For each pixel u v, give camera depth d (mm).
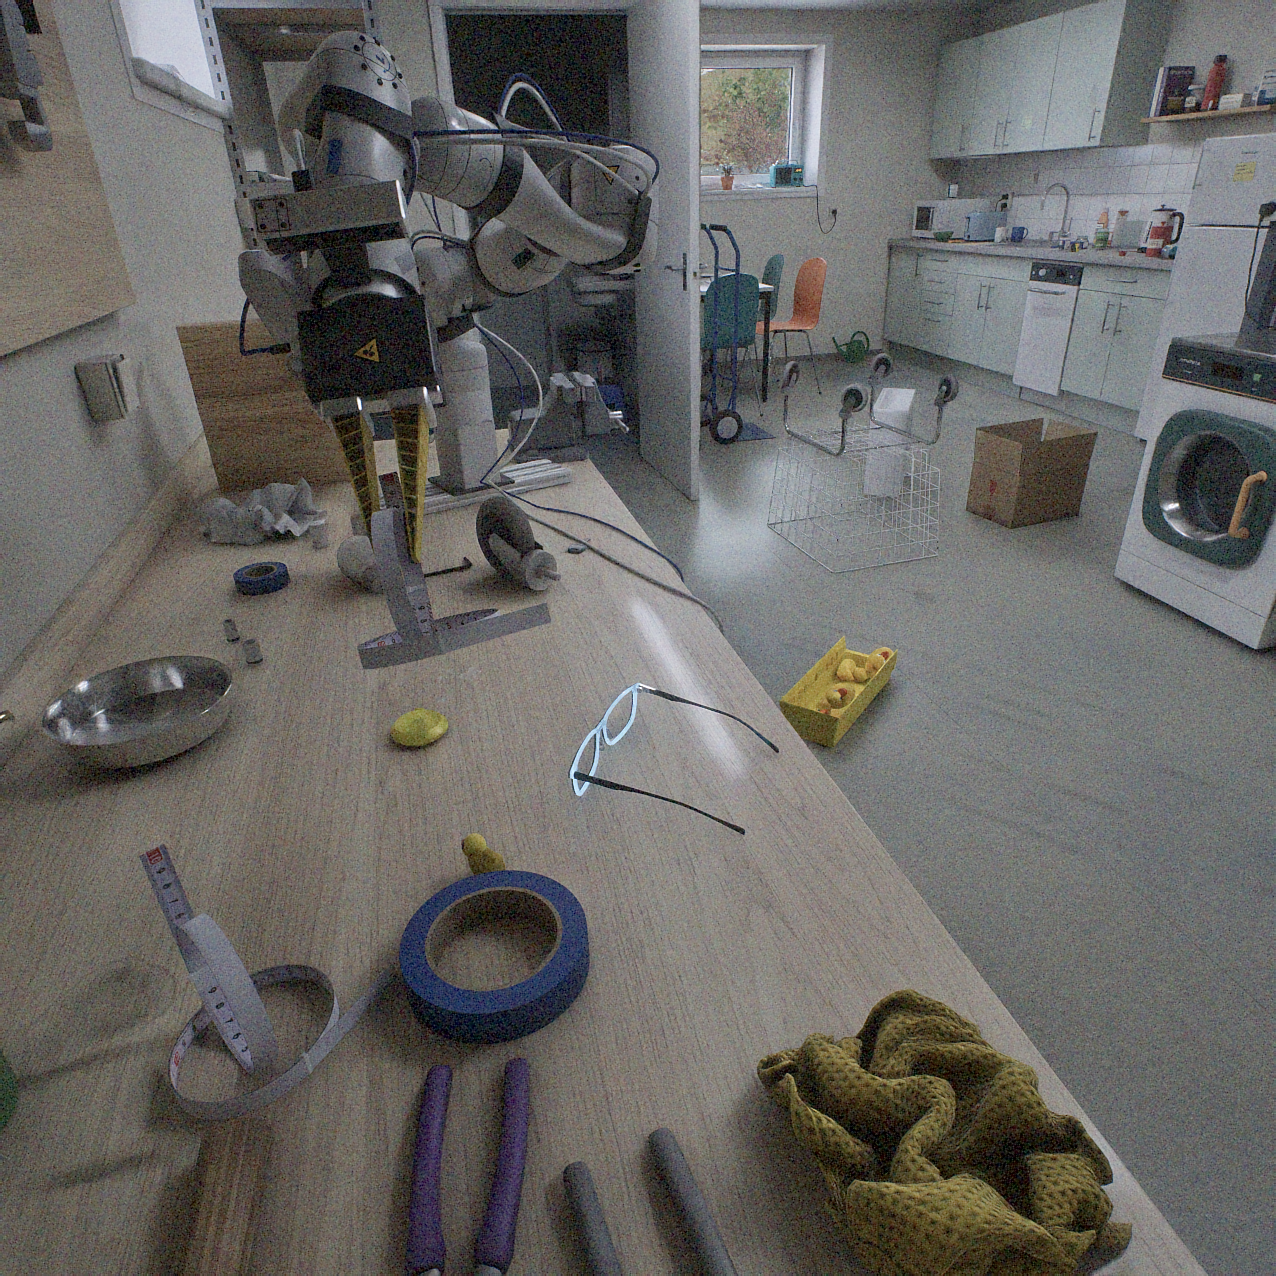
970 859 1883
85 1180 420
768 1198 401
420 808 667
